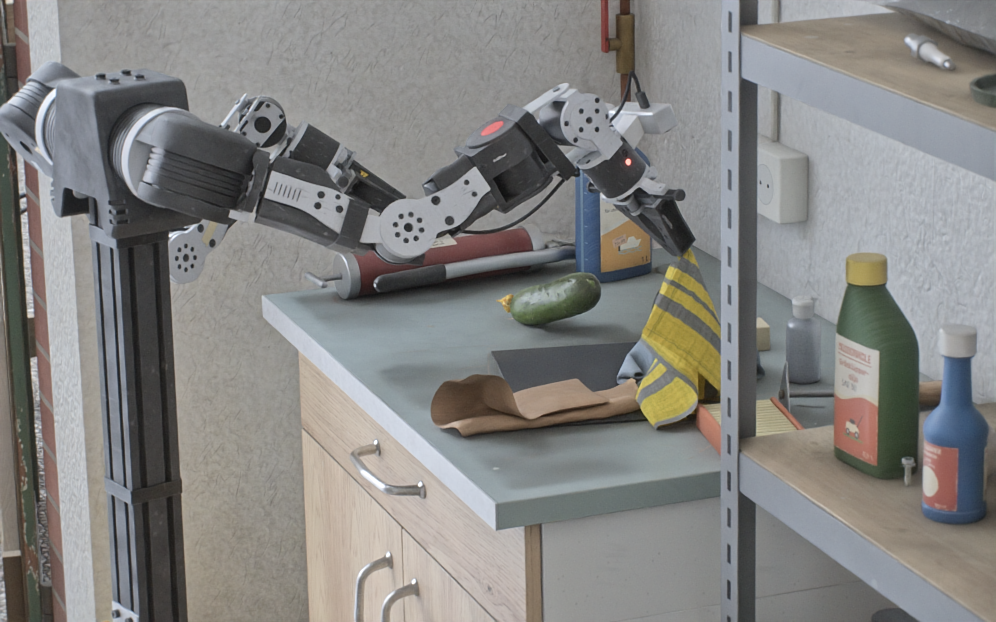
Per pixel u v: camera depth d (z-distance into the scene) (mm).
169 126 2820
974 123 2241
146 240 2984
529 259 3601
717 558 2947
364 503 3386
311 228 2845
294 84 3734
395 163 3812
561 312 3356
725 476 2767
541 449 2973
